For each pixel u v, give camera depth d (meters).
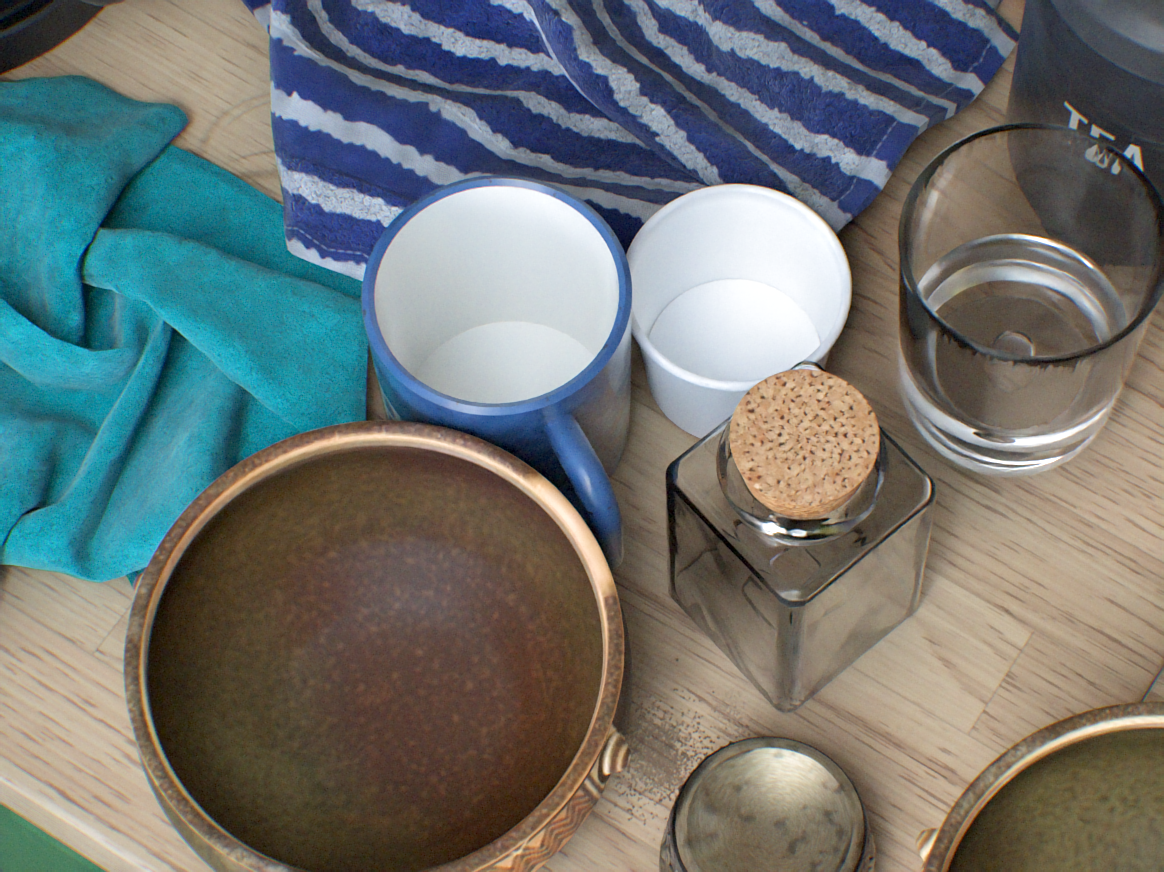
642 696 1.041
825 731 1.035
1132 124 1.022
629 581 1.057
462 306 1.075
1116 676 1.041
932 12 1.121
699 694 1.041
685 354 1.083
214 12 1.151
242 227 1.111
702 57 1.128
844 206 1.071
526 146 1.111
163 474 1.055
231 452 1.070
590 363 0.988
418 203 1.011
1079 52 1.011
